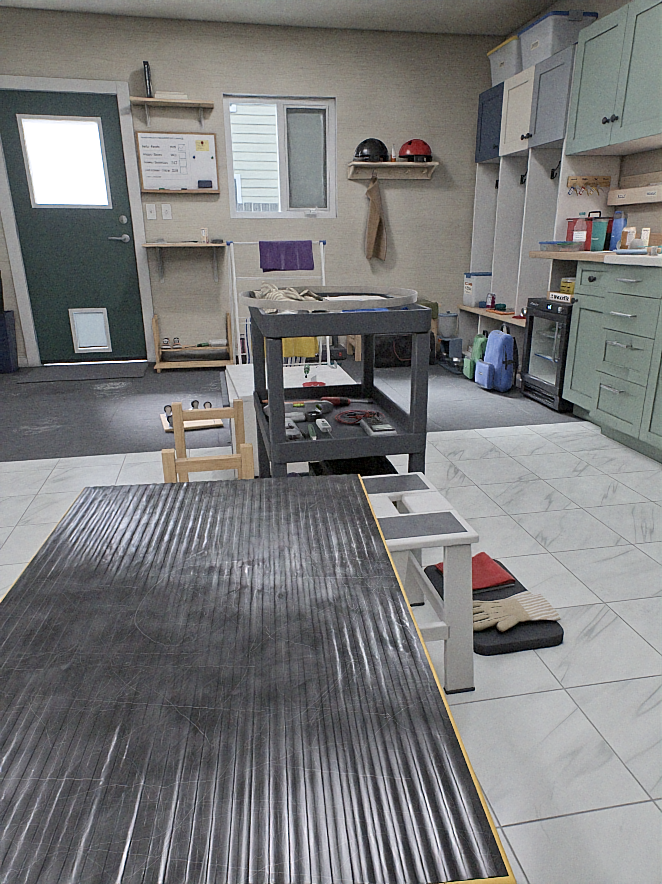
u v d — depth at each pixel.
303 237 5.292
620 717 1.398
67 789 0.466
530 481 2.709
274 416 1.608
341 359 5.401
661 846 1.113
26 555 2.125
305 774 0.475
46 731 0.521
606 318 3.095
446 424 3.529
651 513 2.395
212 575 0.750
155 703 0.547
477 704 1.435
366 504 0.944
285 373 3.160
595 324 3.312
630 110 3.168
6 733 0.519
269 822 0.438
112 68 4.665
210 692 0.560
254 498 0.969
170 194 4.996
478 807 0.448
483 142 4.753
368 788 0.462
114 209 4.955
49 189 4.841
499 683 1.500
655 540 2.187
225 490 0.999
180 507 0.938
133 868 0.409
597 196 3.863
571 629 1.702
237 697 0.553
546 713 1.408
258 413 1.967
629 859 1.090
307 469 2.785
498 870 0.405
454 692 1.465
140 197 4.949
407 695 0.554
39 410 3.888
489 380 4.186
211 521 0.891
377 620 0.659
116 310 5.190
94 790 0.465
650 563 2.037
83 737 0.513
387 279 5.542
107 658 0.607
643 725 1.376
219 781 0.470
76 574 0.756
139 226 5.012
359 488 1.003
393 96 5.090
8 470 2.897
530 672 1.537
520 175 4.576
